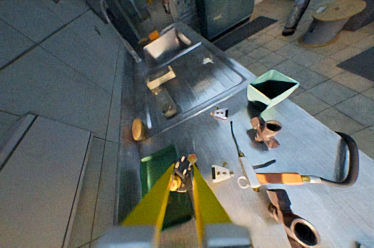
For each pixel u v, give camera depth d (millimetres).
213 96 422
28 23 267
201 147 331
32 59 239
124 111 440
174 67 624
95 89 369
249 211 228
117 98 461
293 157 246
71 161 194
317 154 235
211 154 311
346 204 191
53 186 161
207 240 58
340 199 196
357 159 199
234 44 1978
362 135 852
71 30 396
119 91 501
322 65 1235
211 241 58
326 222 189
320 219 193
